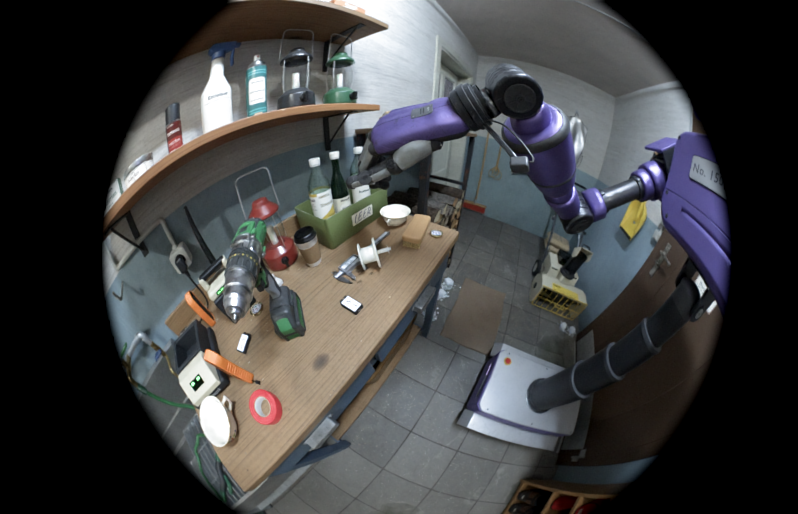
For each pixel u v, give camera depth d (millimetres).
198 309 204
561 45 402
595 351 728
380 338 328
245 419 129
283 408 182
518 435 507
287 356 264
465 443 609
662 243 336
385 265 485
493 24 512
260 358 242
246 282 155
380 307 383
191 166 161
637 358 170
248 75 134
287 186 494
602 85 562
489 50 1016
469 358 1047
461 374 962
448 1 328
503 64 151
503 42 760
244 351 233
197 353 136
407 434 663
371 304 388
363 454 535
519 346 1090
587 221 377
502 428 559
